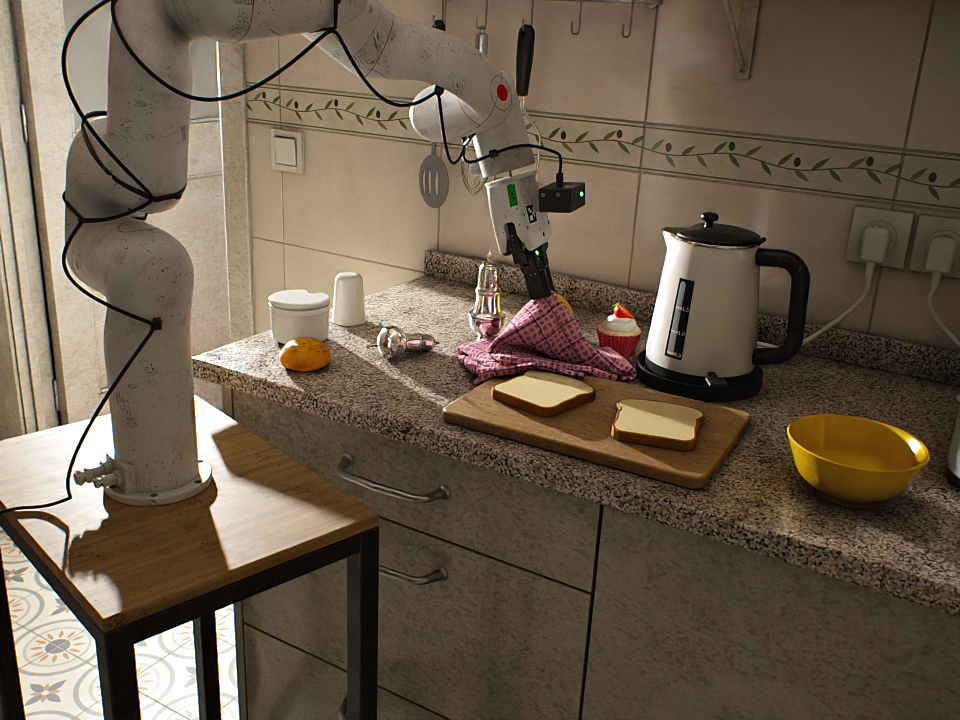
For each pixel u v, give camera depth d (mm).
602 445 1113
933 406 1322
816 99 1411
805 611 1018
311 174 1958
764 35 1425
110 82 977
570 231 1684
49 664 2082
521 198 1278
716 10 1451
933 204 1368
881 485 983
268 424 1381
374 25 1093
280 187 2013
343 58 1112
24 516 1056
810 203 1457
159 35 979
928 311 1411
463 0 1669
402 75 1124
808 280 1257
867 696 1007
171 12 987
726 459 1130
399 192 1855
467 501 1223
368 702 1178
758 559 1030
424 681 1357
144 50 963
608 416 1195
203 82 3011
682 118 1524
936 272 1351
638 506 1044
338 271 1992
